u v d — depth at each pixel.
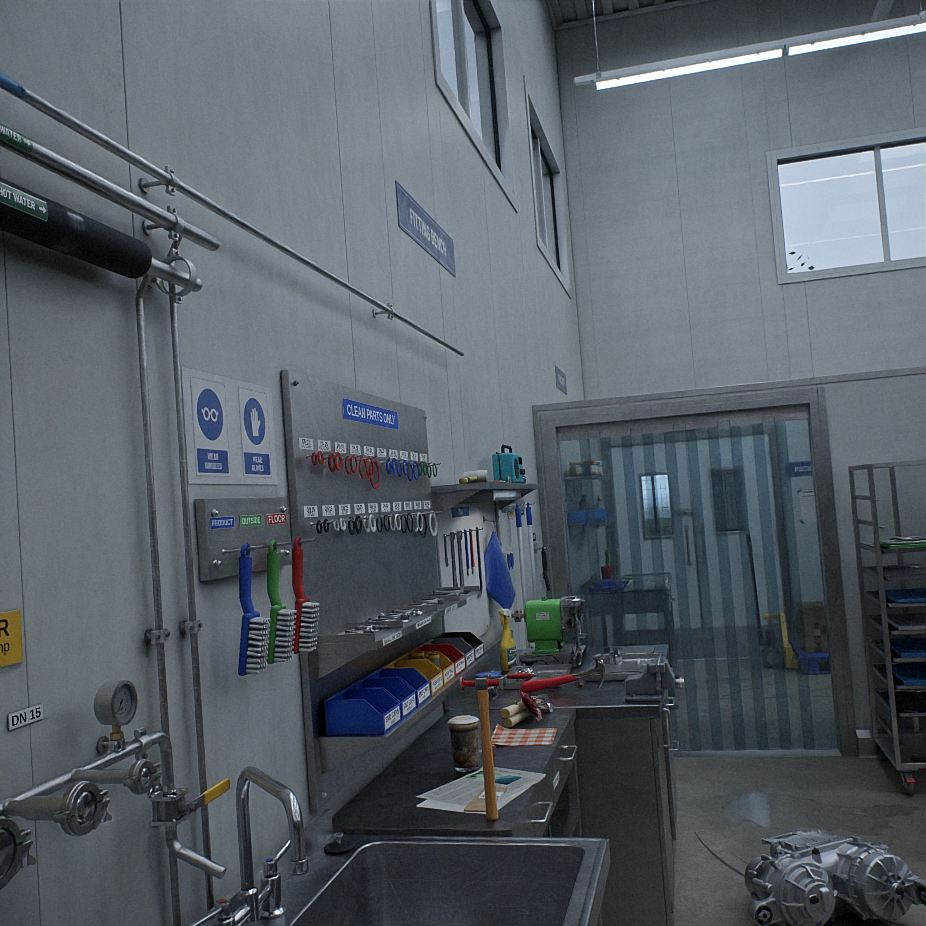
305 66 2.589
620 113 9.172
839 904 3.401
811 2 8.763
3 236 1.357
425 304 3.625
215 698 1.830
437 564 3.481
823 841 3.517
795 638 8.650
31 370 1.390
